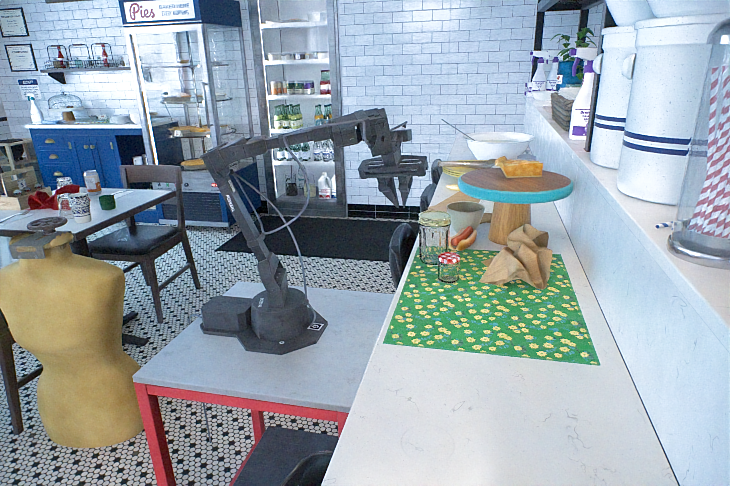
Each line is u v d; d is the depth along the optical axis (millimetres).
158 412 1062
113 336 1821
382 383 721
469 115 3982
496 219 1226
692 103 696
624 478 548
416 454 590
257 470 1347
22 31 4646
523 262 1018
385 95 4081
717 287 494
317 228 4247
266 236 4094
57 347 1693
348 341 1112
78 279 1670
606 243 897
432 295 979
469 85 3902
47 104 4873
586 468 563
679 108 708
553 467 565
